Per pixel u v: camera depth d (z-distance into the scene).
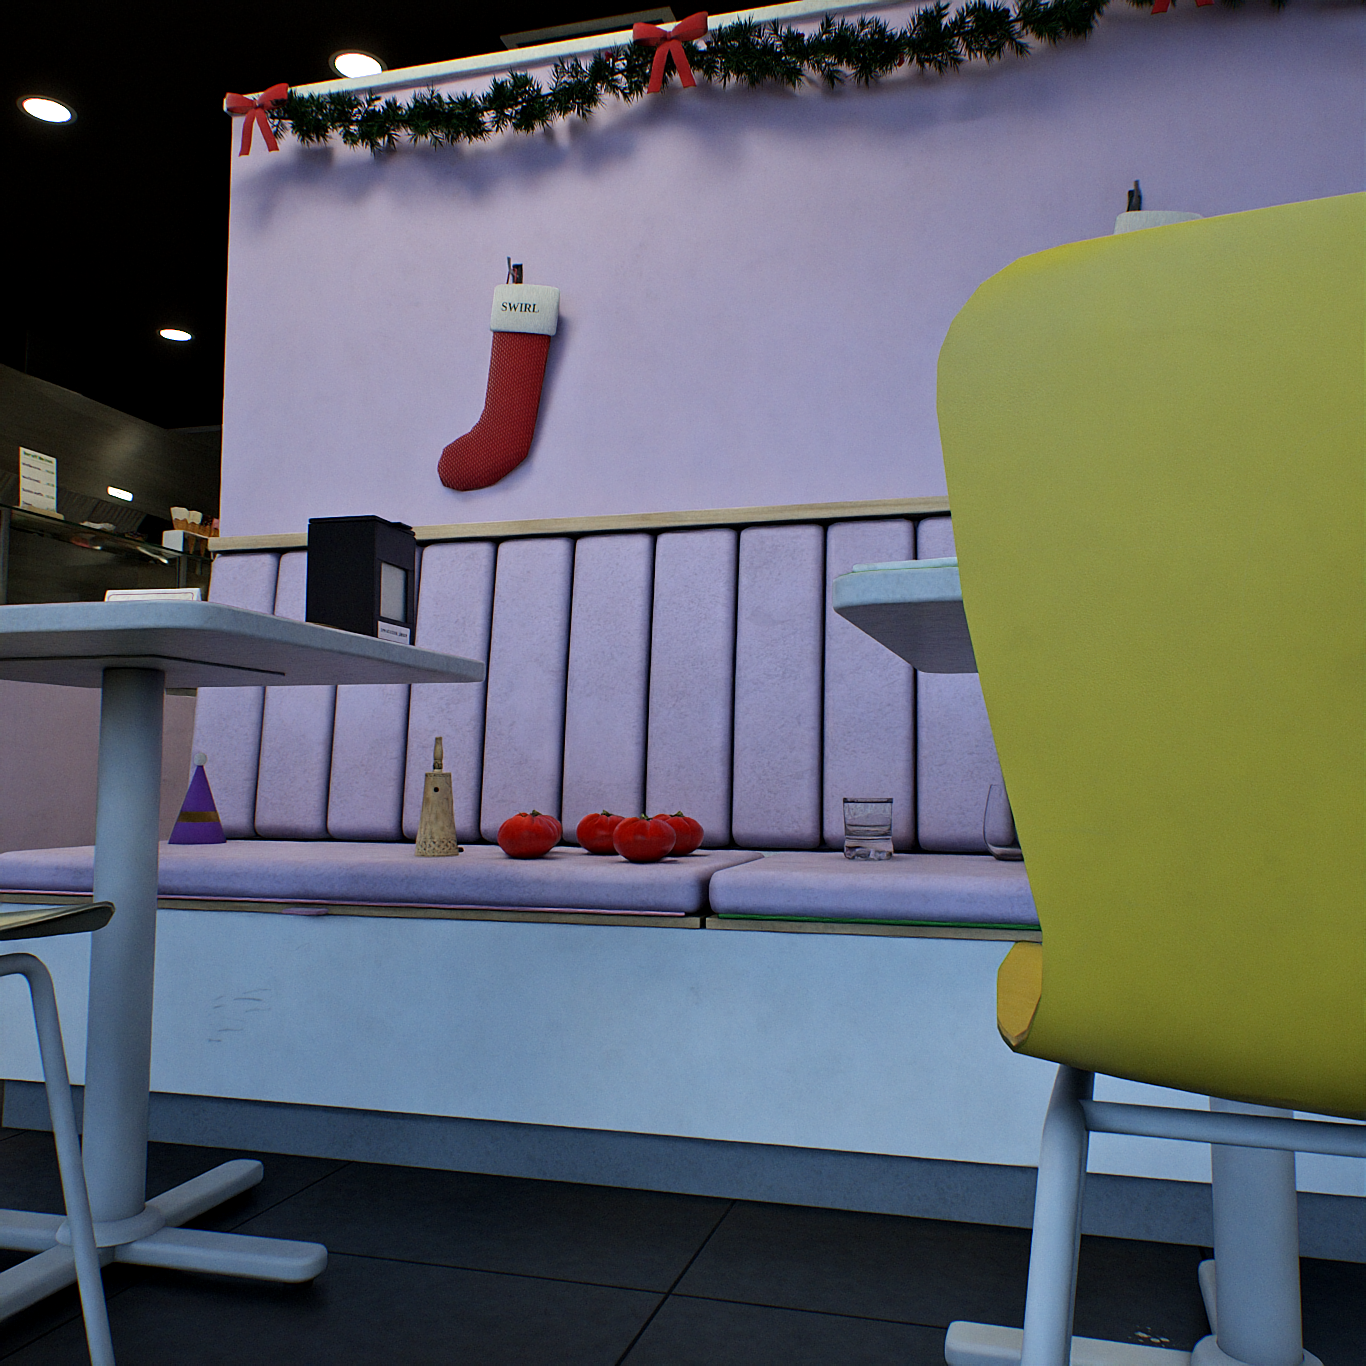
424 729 2.399
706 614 2.286
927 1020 1.629
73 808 3.913
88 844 3.971
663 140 2.486
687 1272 1.467
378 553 1.644
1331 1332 1.319
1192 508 0.481
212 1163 1.873
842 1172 1.683
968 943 1.623
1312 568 0.466
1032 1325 0.555
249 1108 1.940
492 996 1.800
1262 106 2.176
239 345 2.727
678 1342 1.286
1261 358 0.466
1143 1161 1.545
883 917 1.643
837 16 2.405
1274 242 0.461
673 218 2.467
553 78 2.565
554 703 2.336
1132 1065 0.541
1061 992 0.535
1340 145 2.136
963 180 2.312
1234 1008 0.502
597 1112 1.743
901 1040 1.637
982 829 2.082
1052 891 0.527
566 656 2.365
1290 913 0.485
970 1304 1.382
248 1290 1.413
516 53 2.576
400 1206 1.688
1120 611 0.497
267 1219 1.638
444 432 2.571
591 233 2.513
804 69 2.351
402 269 2.628
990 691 0.526
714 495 2.398
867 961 1.657
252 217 2.743
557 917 1.770
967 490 0.520
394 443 2.601
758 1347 1.275
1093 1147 1.562
